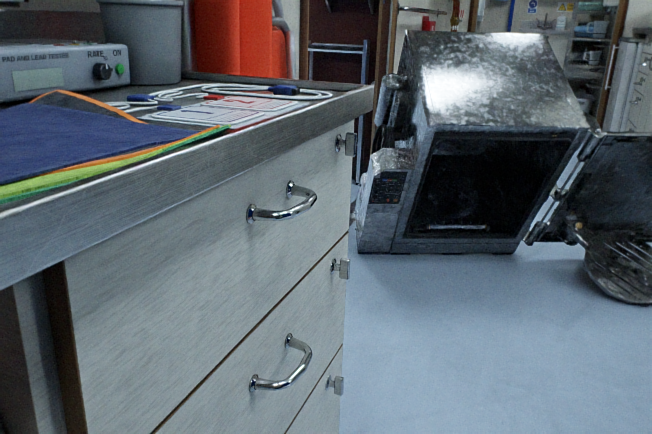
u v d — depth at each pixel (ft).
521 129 5.608
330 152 2.507
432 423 4.314
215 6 2.969
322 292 2.705
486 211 7.513
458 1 14.478
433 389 4.713
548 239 7.251
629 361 5.208
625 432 4.291
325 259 2.672
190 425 1.682
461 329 5.649
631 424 4.380
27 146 1.283
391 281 6.632
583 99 17.411
